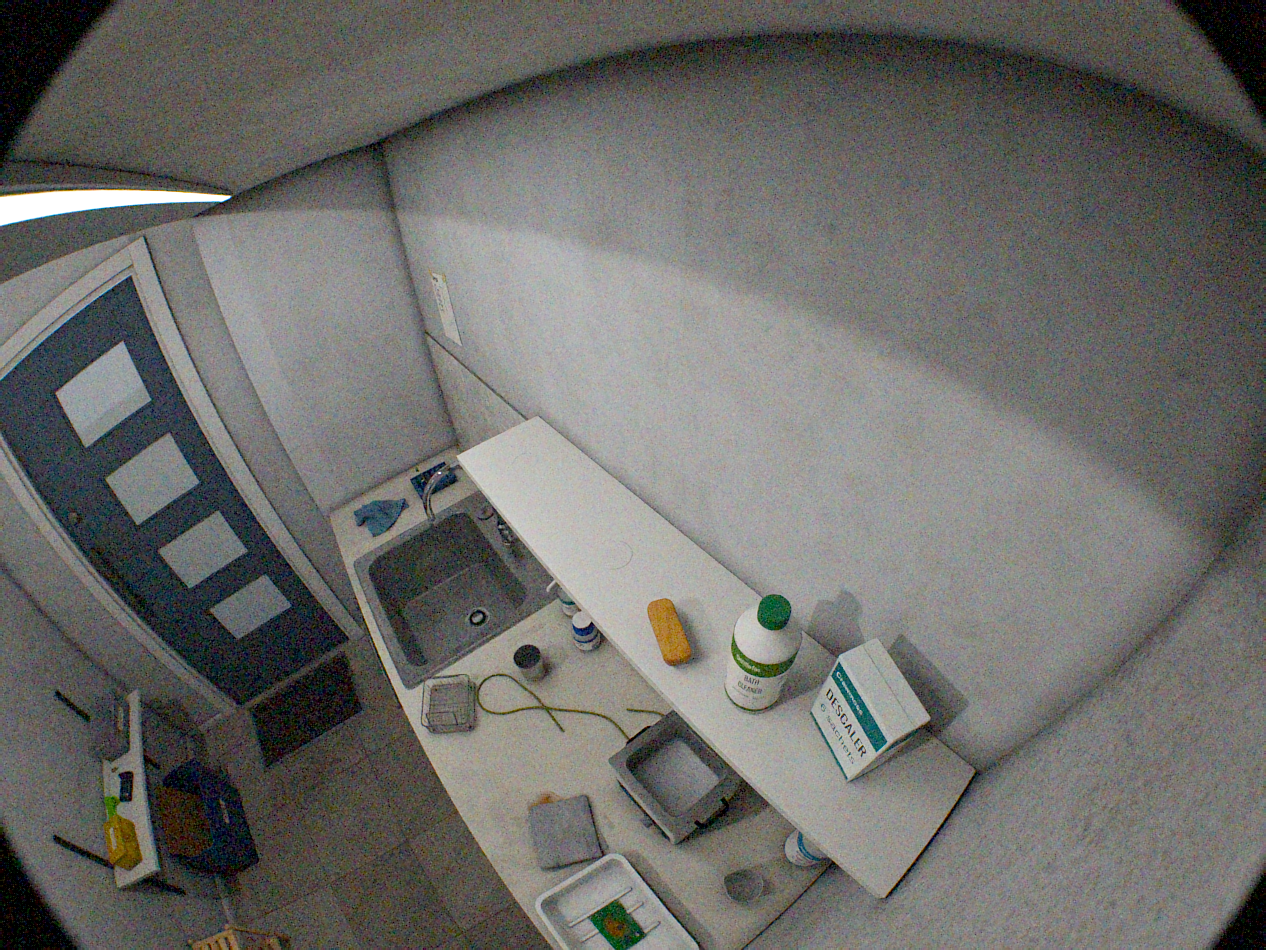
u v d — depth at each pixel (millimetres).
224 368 1285
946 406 336
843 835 433
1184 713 135
